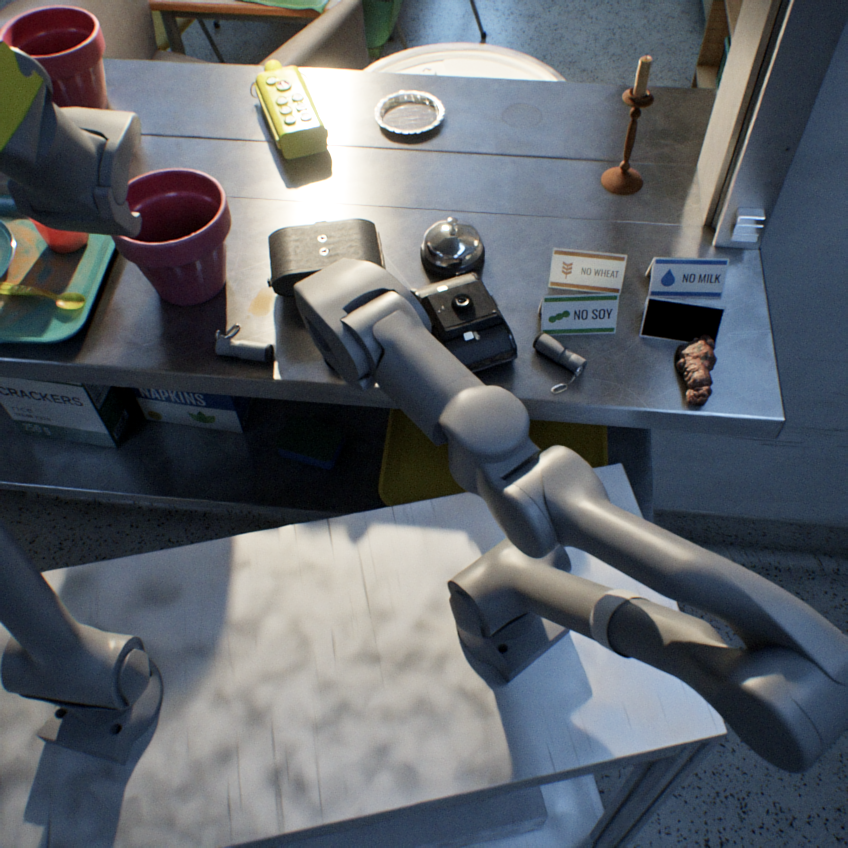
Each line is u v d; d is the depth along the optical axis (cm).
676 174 123.9
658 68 296.2
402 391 72.5
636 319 108.0
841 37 94.8
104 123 75.1
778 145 101.7
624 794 115.4
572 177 123.9
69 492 137.2
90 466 138.8
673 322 104.5
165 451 140.2
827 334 132.4
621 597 67.3
